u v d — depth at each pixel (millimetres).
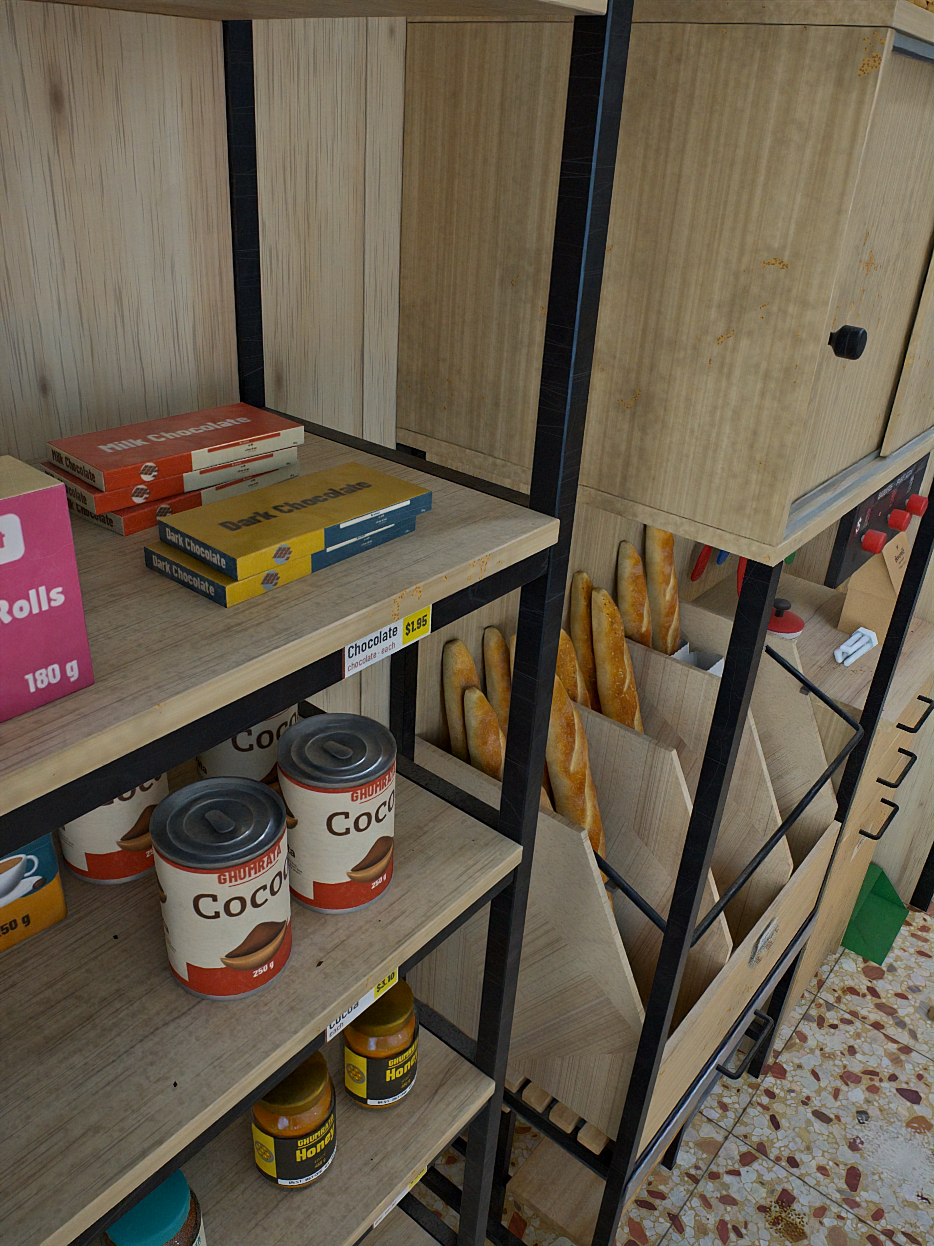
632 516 894
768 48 679
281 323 880
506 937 851
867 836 1813
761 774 1453
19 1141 541
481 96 843
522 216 859
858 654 1699
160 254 724
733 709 894
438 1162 1768
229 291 785
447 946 1375
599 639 1439
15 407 677
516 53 807
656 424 844
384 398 1024
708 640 1664
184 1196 704
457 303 939
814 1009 2130
